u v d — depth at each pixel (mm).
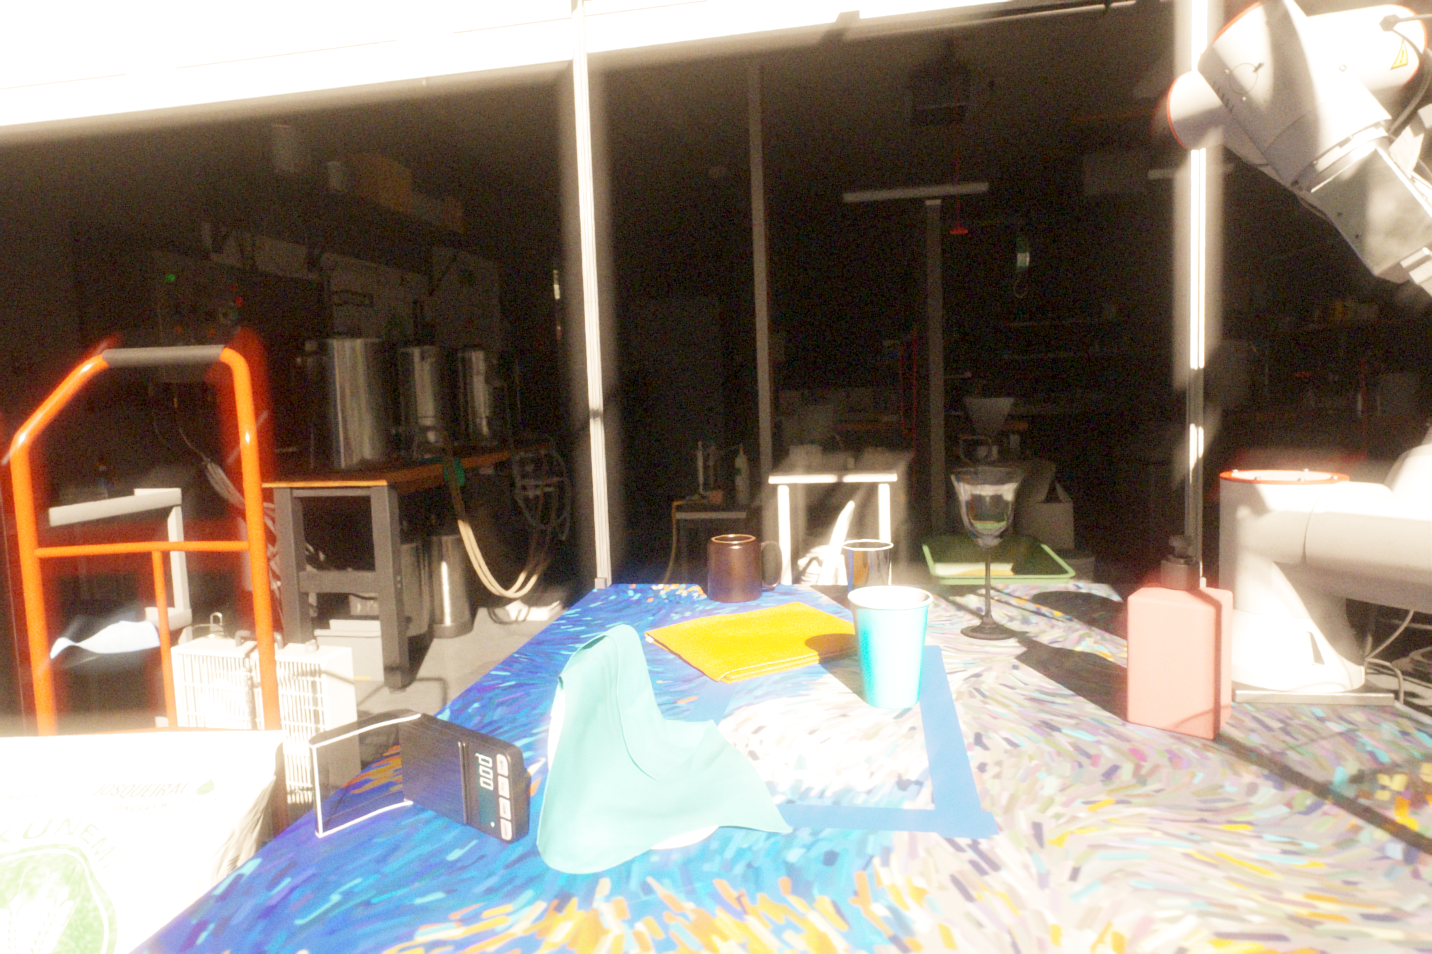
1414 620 3893
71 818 1146
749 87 4413
